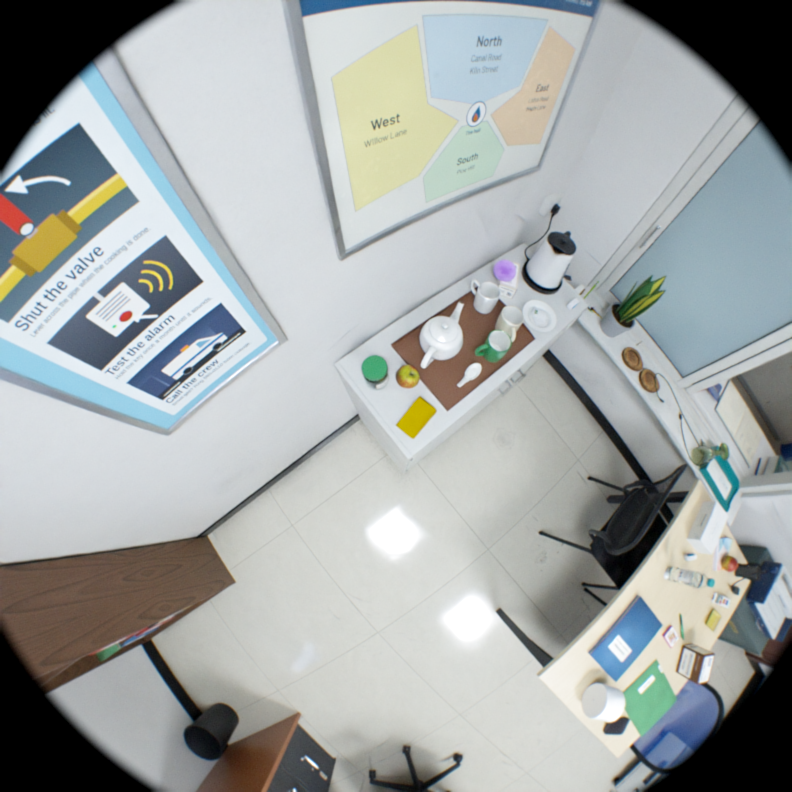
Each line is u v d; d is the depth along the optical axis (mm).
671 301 969
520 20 295
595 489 1688
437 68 339
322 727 1253
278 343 728
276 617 1471
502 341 998
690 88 410
